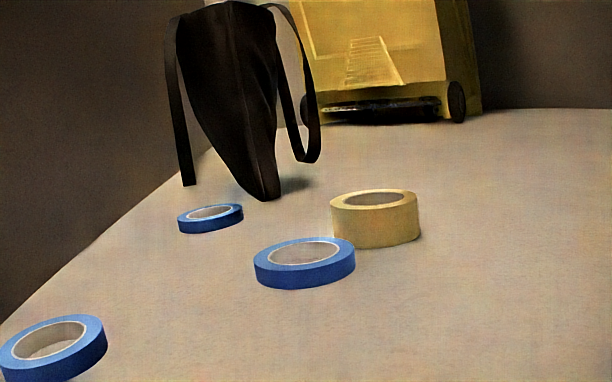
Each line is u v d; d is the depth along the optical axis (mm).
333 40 2231
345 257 533
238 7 879
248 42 901
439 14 1915
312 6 2202
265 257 572
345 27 2165
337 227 639
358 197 681
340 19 2159
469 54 2272
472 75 2317
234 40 890
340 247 567
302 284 523
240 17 884
